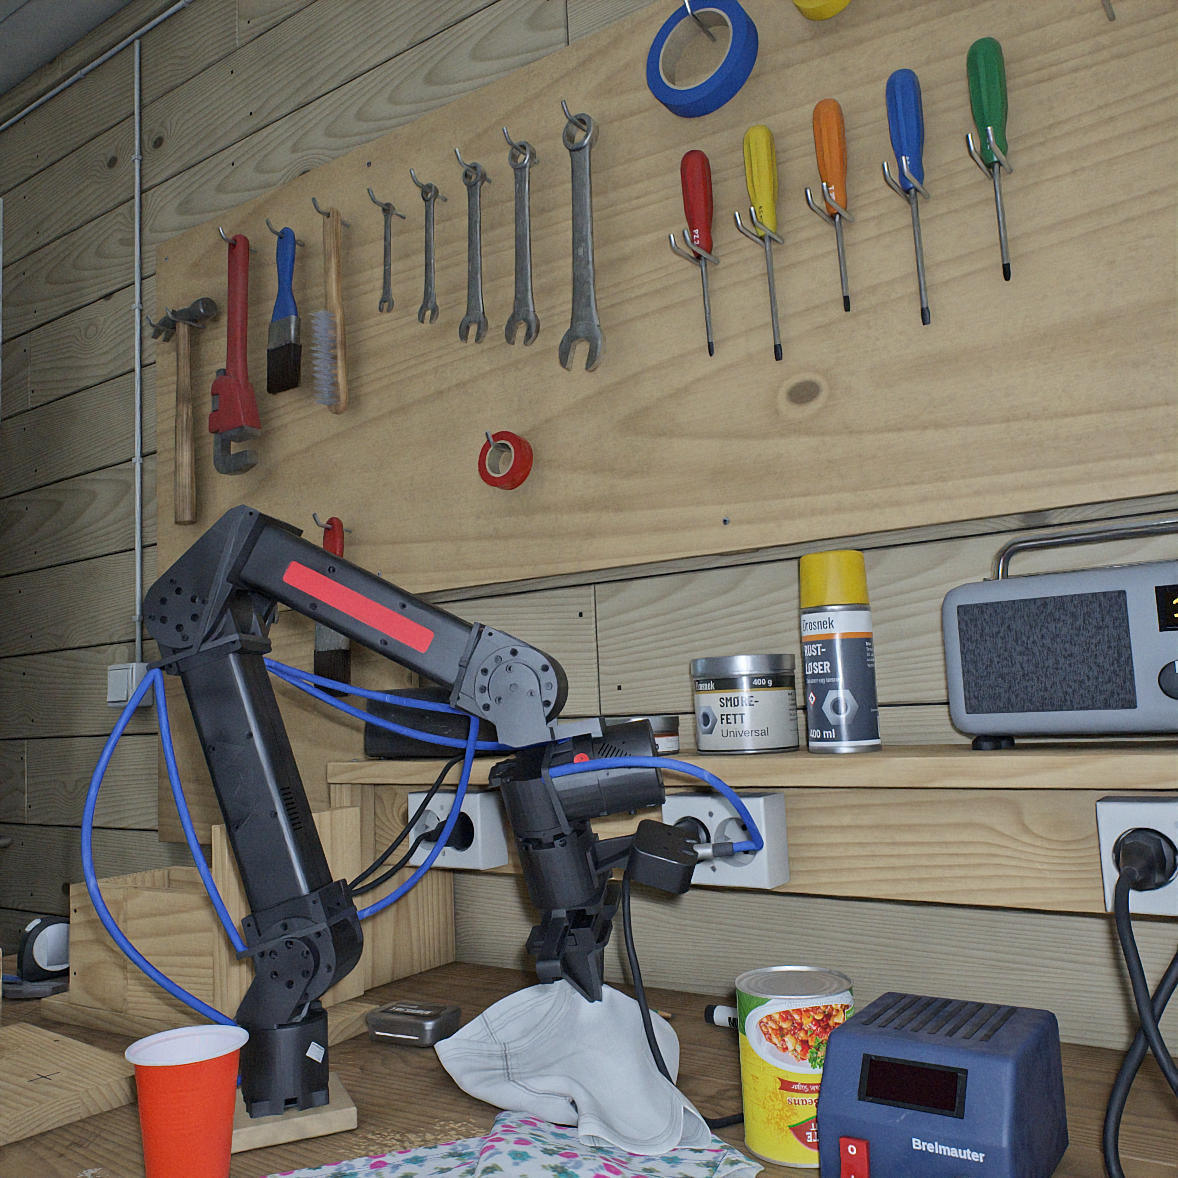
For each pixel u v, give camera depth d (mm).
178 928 966
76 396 1796
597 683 1148
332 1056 909
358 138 1421
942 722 932
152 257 1688
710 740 922
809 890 861
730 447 1035
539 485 1170
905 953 939
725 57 1012
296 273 1433
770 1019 666
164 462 1584
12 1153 733
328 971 746
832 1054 628
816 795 862
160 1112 615
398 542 1291
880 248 959
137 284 1695
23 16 1767
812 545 1012
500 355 1214
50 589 1807
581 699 1157
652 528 1082
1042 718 779
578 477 1140
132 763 1638
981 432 898
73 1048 900
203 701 779
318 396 1392
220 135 1602
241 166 1567
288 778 789
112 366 1737
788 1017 661
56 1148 738
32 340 1893
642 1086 737
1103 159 855
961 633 814
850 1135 601
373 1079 847
